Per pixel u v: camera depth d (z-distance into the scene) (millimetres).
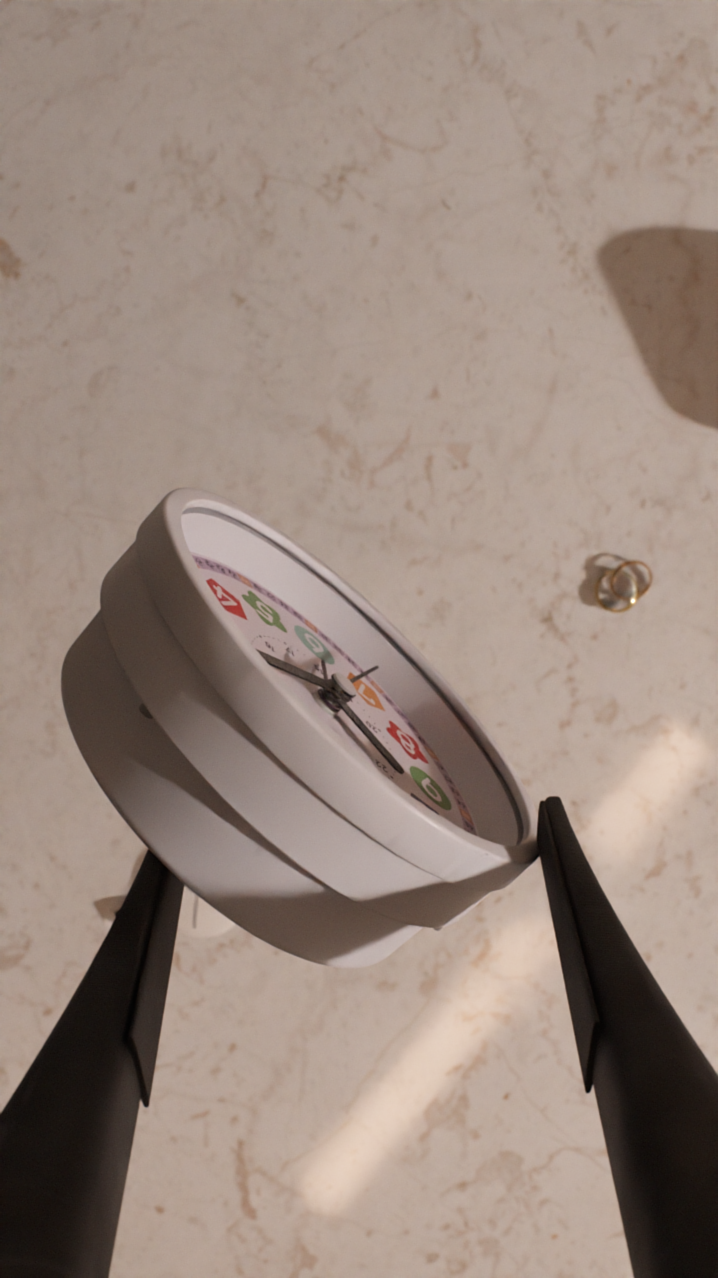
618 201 488
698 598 511
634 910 536
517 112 486
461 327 502
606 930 186
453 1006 552
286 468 520
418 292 502
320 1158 572
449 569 520
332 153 496
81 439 527
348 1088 564
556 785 530
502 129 488
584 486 508
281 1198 578
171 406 520
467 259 498
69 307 518
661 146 483
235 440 520
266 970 559
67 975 570
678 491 504
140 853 556
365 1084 563
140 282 513
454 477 513
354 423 513
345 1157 571
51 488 532
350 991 556
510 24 481
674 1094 156
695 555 508
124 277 513
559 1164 560
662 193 486
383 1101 564
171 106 500
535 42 481
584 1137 556
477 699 528
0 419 529
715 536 506
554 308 497
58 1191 146
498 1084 556
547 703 525
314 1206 577
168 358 517
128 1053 171
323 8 487
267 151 499
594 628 517
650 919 536
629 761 525
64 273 515
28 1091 160
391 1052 559
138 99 500
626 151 484
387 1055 560
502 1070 555
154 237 509
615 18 476
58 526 534
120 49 498
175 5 493
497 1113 559
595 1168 558
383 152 494
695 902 533
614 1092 162
